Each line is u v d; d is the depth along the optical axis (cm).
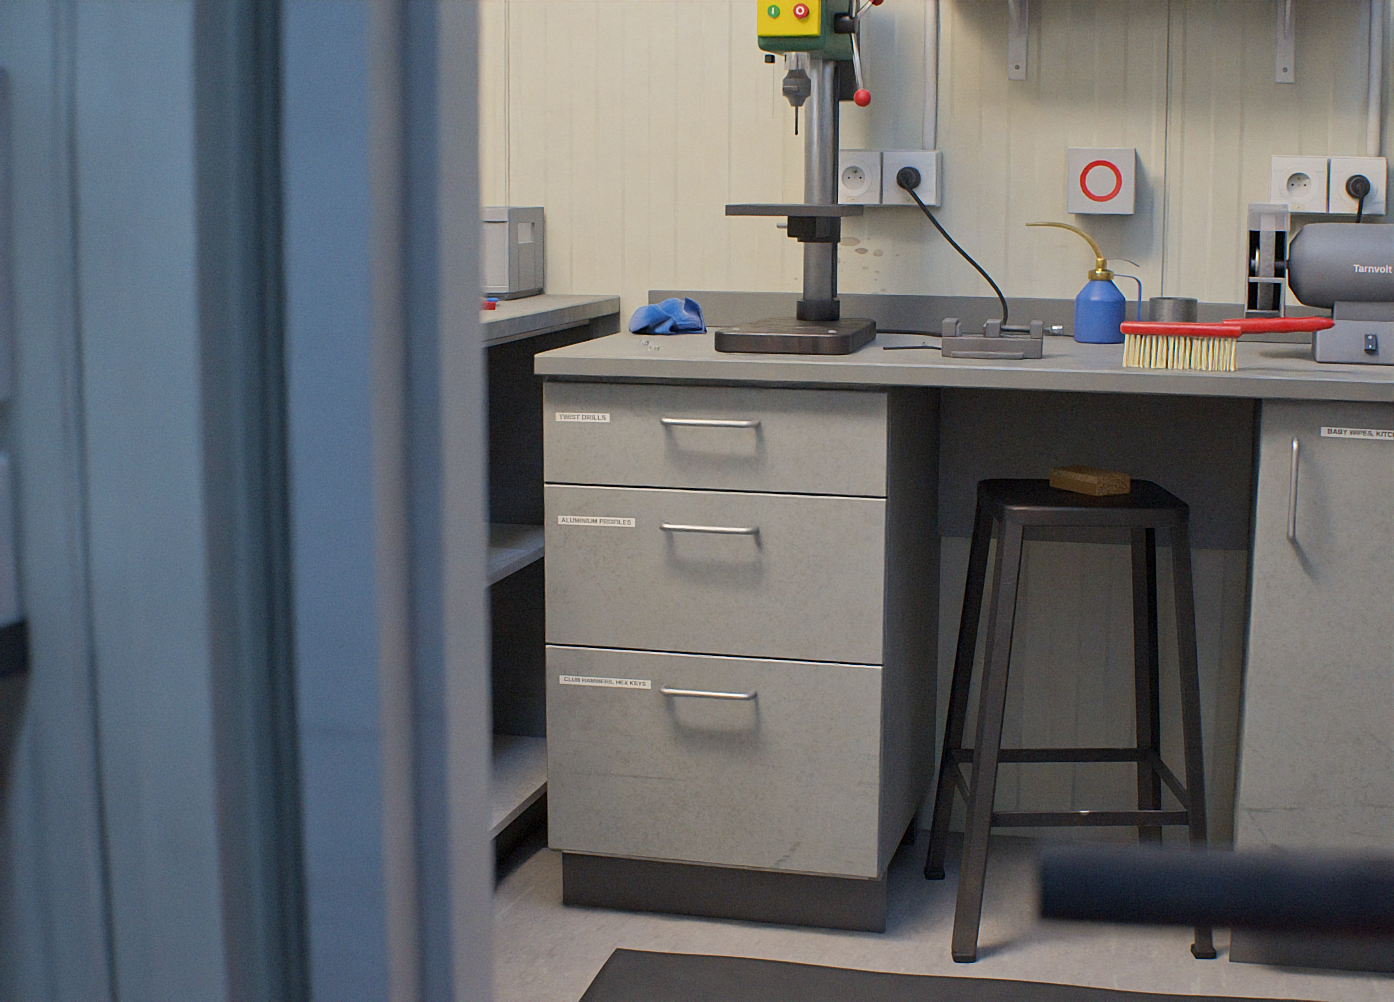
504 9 338.1
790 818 287.7
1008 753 313.3
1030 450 322.4
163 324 64.4
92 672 67.2
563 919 299.5
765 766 287.4
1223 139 311.8
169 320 64.3
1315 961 278.4
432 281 64.8
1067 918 46.4
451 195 65.2
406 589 66.2
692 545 285.0
